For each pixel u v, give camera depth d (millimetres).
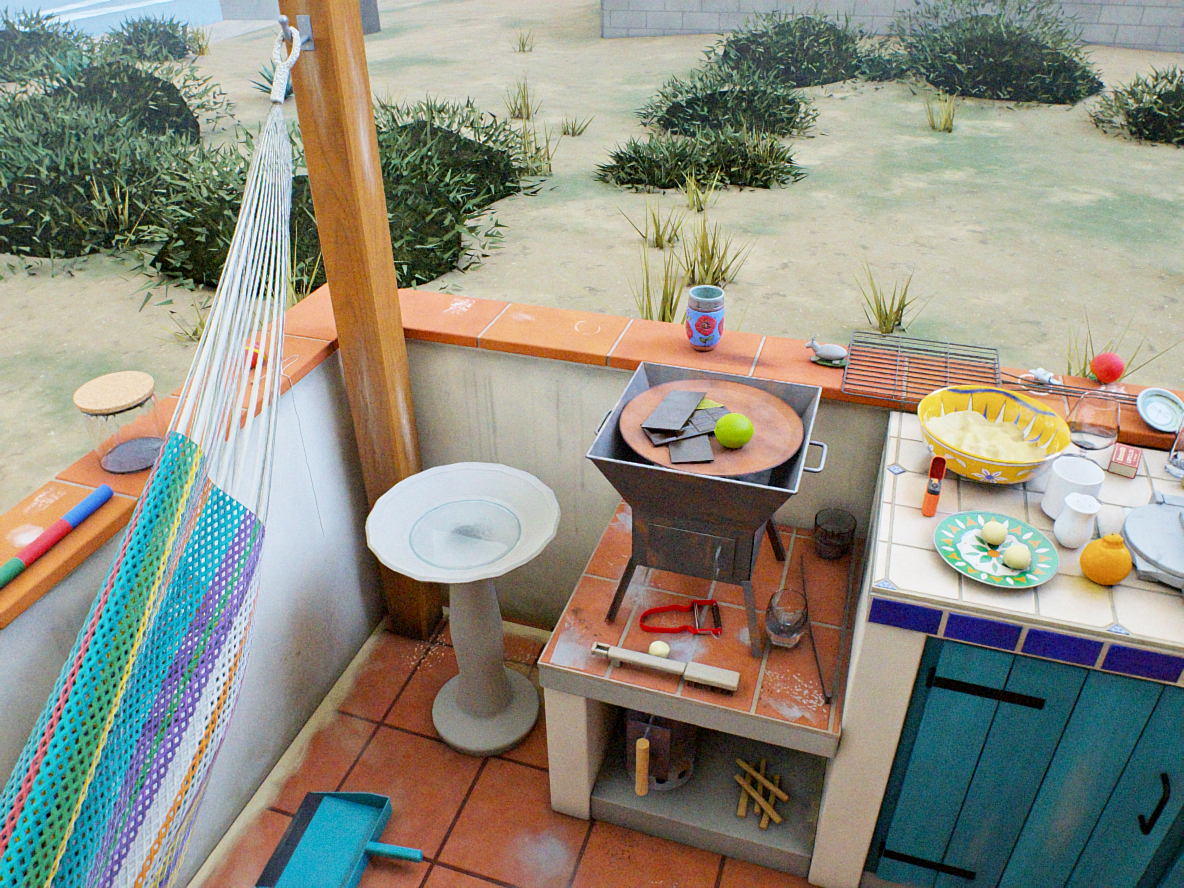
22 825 1096
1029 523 1507
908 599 1375
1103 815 1499
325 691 2311
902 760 1610
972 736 1499
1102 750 1427
